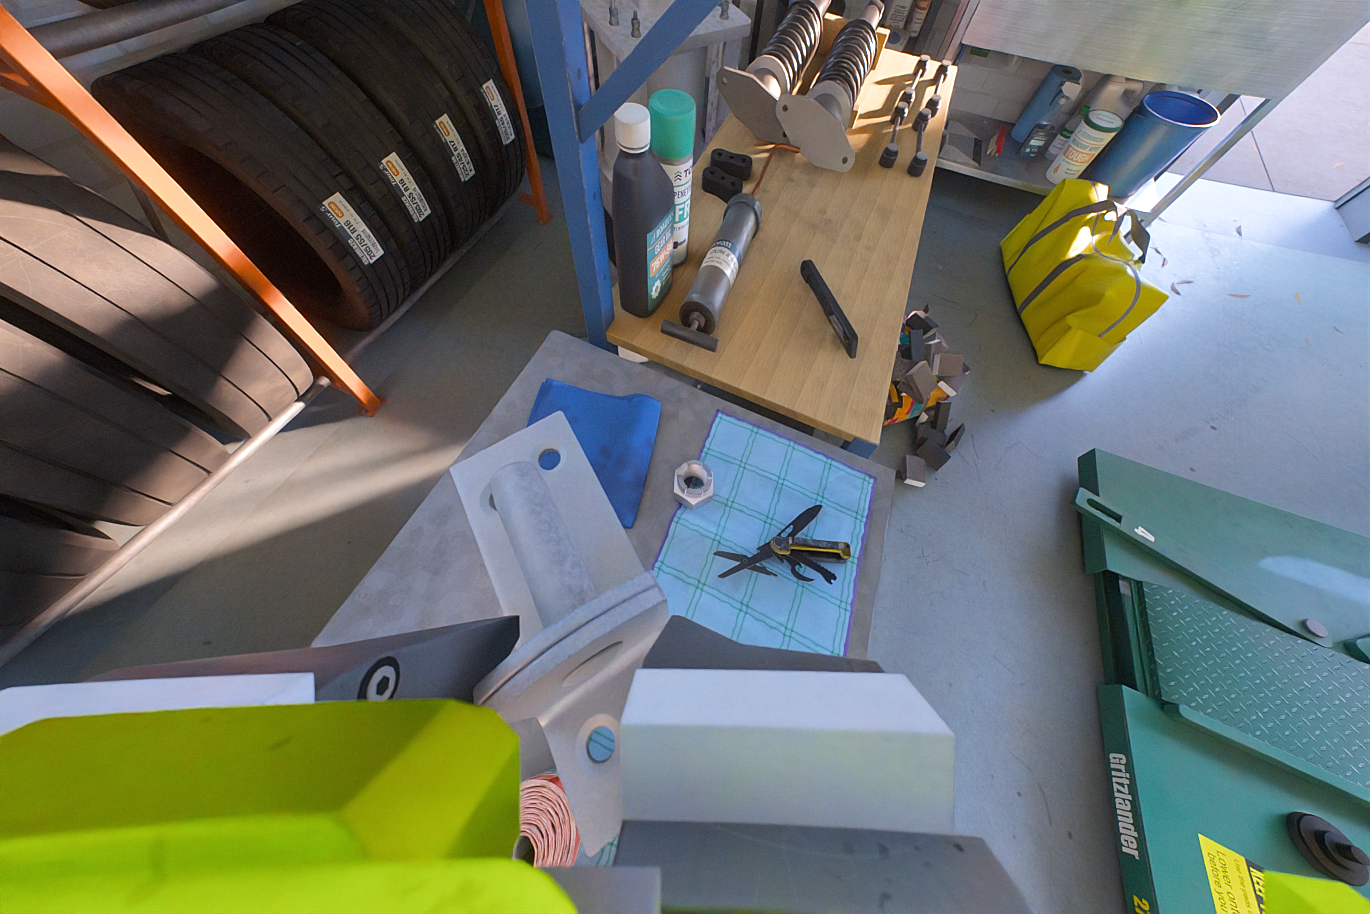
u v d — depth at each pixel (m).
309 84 1.209
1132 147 2.026
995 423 1.732
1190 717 1.158
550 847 0.264
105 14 0.901
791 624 0.425
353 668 0.066
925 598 1.380
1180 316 2.096
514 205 2.123
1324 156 2.793
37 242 0.894
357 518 1.356
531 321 1.791
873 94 1.043
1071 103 2.353
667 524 0.464
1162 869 1.041
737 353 0.641
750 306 0.689
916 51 1.982
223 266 1.072
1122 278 1.651
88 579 1.129
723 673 0.056
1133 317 1.671
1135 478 1.533
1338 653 1.278
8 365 0.865
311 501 1.371
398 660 0.074
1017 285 2.016
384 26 1.355
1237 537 1.455
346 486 1.401
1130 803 1.110
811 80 1.054
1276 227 2.453
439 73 1.473
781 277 0.727
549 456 0.483
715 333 0.656
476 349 1.699
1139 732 1.164
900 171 0.902
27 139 1.183
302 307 1.720
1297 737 1.170
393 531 1.346
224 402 1.112
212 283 1.043
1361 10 1.602
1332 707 1.211
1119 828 1.116
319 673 0.064
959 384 1.575
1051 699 1.275
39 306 0.892
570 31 0.375
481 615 0.408
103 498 0.991
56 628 1.181
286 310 1.188
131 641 1.174
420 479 1.431
